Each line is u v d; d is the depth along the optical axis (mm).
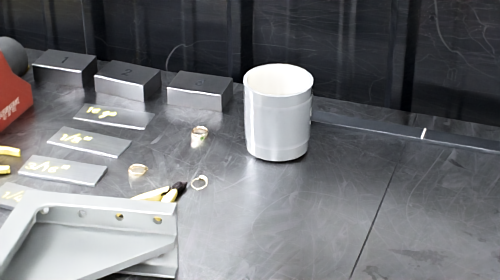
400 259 1038
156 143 1234
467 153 1213
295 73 1207
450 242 1062
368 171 1180
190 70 1428
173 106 1312
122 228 1007
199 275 1016
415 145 1229
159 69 1348
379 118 1285
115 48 1457
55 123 1275
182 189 1143
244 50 1368
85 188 1150
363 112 1298
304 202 1126
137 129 1262
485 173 1175
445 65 1292
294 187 1151
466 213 1107
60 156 1208
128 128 1265
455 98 1308
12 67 1310
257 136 1181
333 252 1048
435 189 1147
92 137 1240
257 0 1336
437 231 1079
